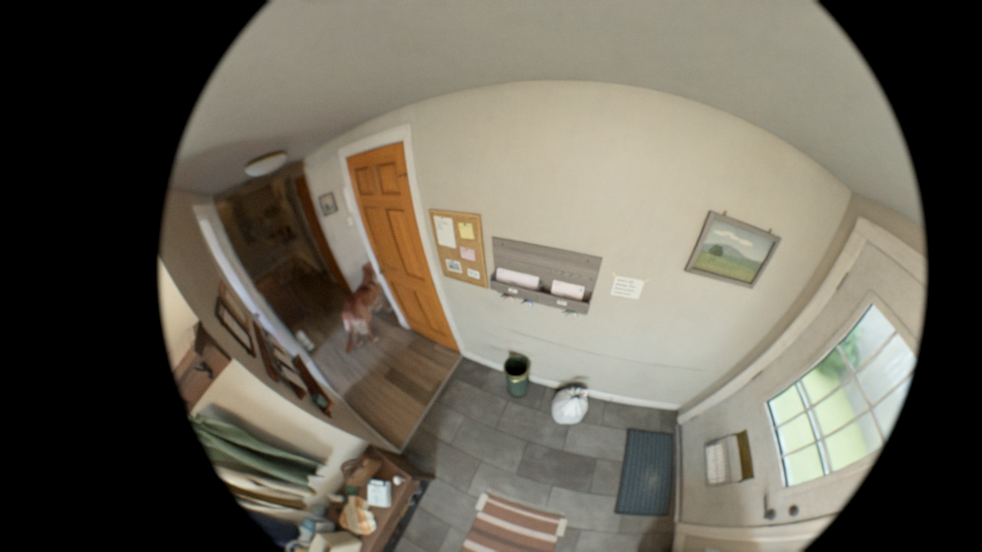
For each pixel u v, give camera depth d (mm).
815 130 169
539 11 178
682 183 618
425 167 893
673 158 582
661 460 1104
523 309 1252
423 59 306
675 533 535
